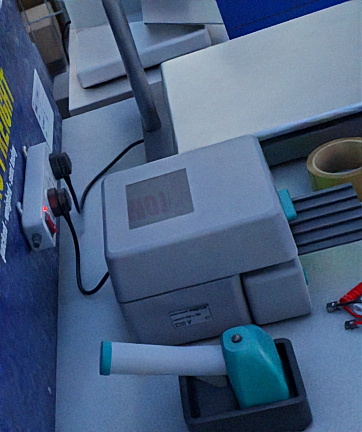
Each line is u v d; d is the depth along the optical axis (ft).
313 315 3.426
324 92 4.155
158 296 3.398
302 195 3.665
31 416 3.226
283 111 4.165
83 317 3.962
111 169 4.872
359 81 4.112
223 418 2.996
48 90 5.383
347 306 3.394
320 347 3.285
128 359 3.022
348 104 3.999
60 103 7.234
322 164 4.018
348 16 4.640
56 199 3.961
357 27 4.513
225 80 4.617
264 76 4.491
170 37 5.524
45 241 3.852
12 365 3.173
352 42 4.415
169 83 4.835
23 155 4.254
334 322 3.355
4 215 3.624
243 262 3.273
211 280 3.345
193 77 4.781
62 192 3.963
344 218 3.451
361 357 3.174
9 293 3.385
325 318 3.389
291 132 4.177
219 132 4.240
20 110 4.464
